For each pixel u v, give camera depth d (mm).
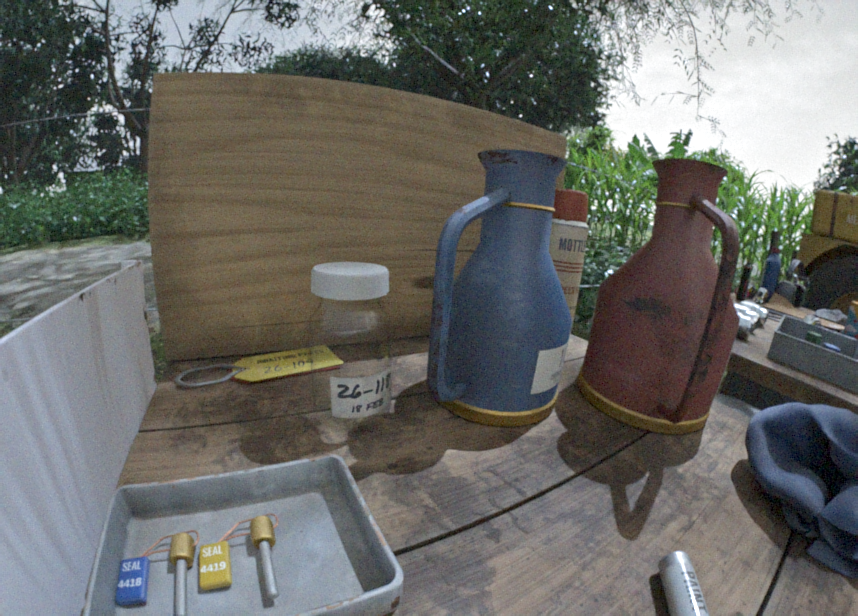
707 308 215
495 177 244
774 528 128
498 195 227
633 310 249
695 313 216
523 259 246
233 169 291
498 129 402
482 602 121
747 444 179
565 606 115
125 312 203
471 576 135
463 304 258
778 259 938
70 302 125
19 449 74
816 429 142
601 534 154
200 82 248
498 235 252
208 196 288
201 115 260
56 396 106
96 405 147
